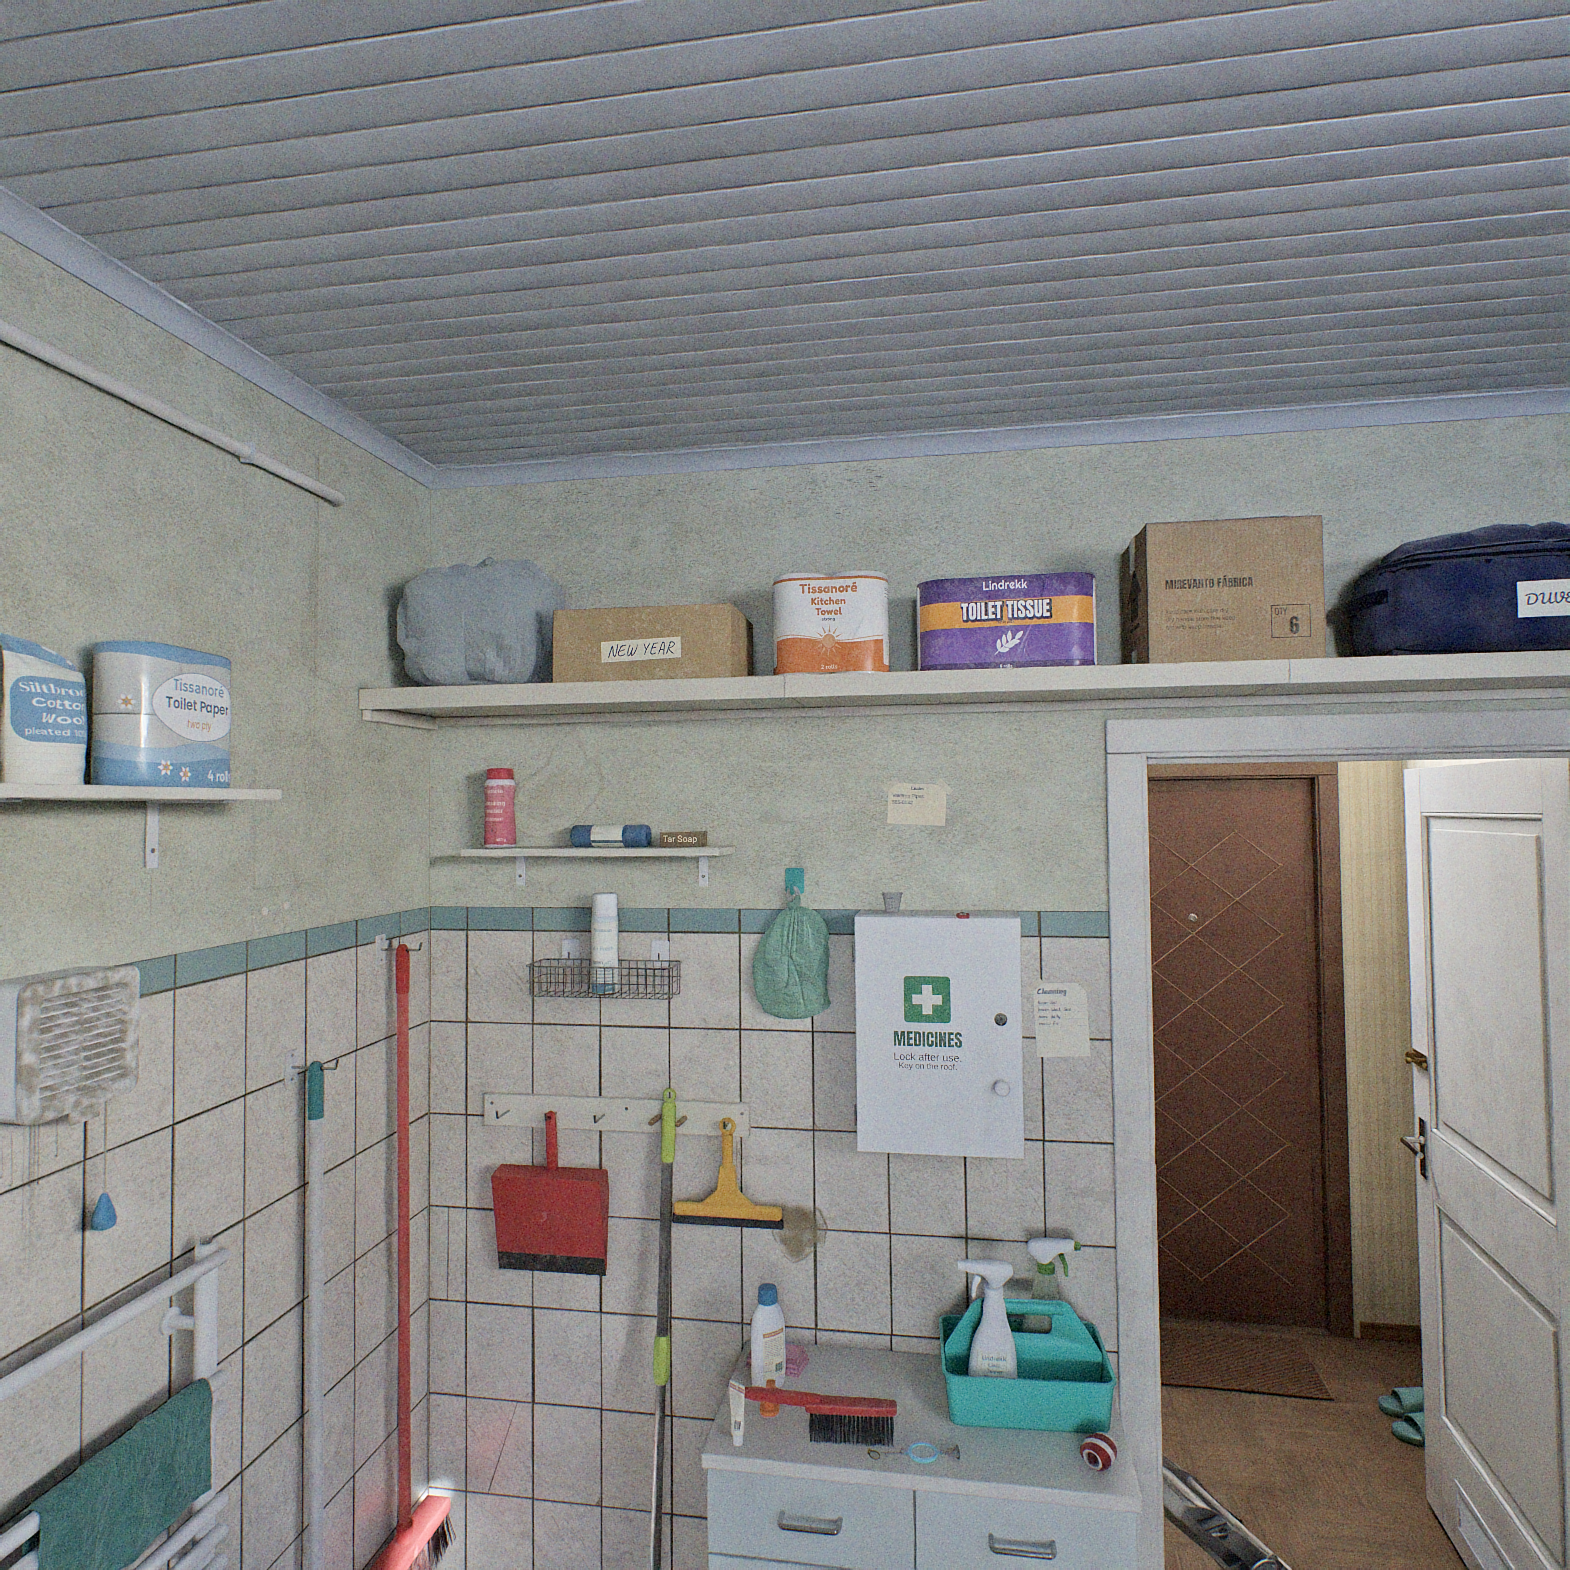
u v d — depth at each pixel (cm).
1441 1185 266.5
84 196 126.2
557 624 198.1
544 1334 220.1
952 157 120.4
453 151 118.3
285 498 181.2
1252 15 99.0
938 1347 206.0
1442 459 195.5
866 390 187.3
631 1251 217.5
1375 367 179.5
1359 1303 367.9
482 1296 222.8
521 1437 220.2
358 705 202.2
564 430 205.6
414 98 109.4
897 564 212.6
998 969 193.3
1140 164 122.0
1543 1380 217.2
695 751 218.7
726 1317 213.5
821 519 215.7
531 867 224.2
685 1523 213.5
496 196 127.1
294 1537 179.2
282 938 178.5
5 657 120.5
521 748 225.6
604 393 187.5
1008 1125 192.0
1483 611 171.9
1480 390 190.0
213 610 163.1
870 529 213.9
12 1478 126.6
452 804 227.9
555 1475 218.7
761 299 153.5
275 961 176.6
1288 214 132.8
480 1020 225.1
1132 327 163.7
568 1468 218.2
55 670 125.0
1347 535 197.9
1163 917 386.2
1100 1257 201.2
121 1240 143.5
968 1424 181.2
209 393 163.1
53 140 115.6
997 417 201.0
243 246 137.9
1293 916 378.6
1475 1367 249.8
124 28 99.4
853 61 104.6
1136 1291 198.5
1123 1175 199.6
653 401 191.6
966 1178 206.2
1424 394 191.6
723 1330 213.5
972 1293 186.4
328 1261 189.9
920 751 210.6
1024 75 106.8
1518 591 169.7
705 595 219.5
